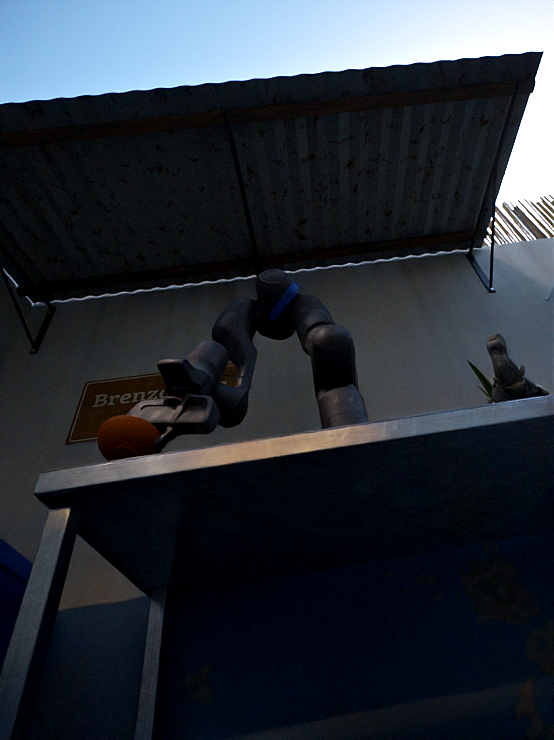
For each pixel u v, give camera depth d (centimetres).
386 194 184.6
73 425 155.1
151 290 207.0
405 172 177.7
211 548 98.2
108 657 107.4
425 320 183.2
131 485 76.2
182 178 165.0
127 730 97.8
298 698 100.0
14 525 131.6
